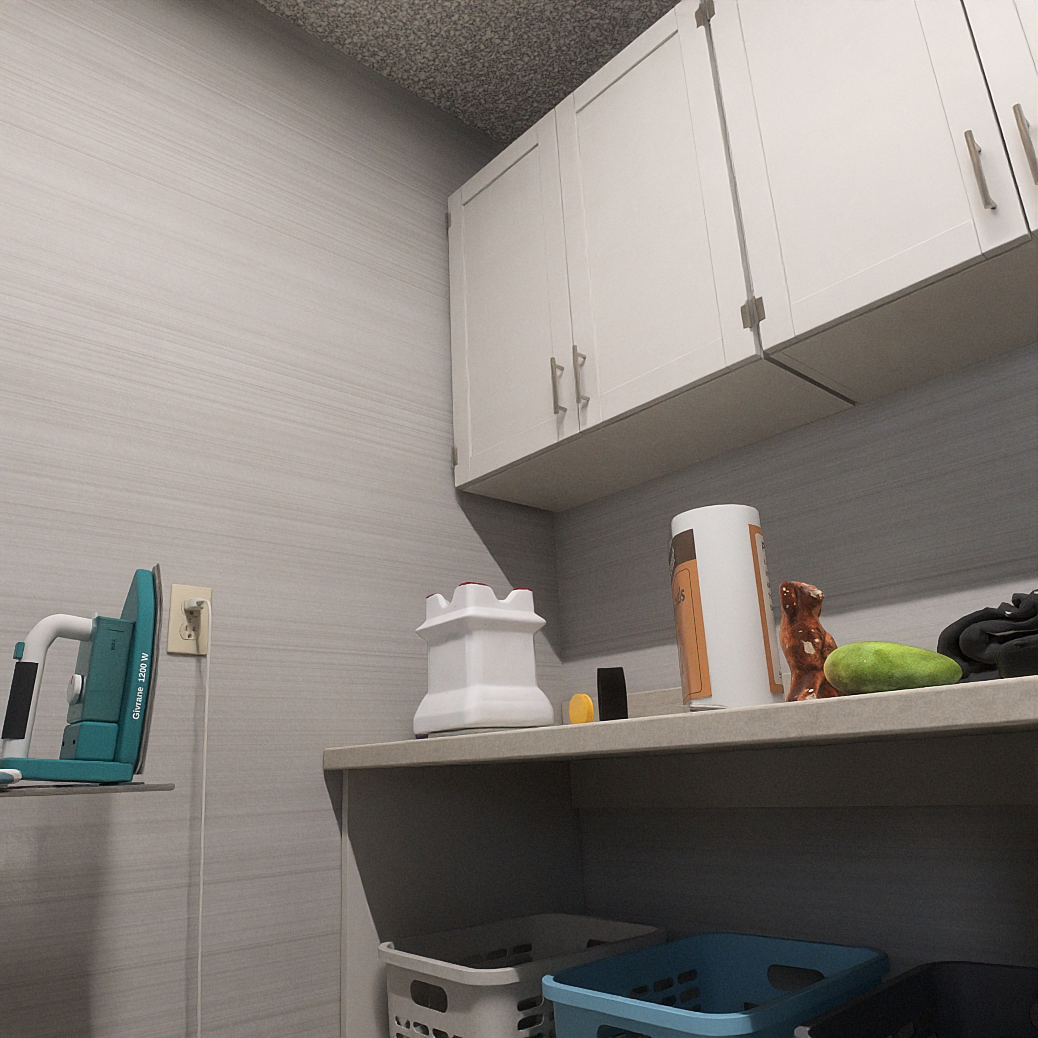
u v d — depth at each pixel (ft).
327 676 4.967
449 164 6.895
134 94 5.076
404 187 6.467
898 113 3.809
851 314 3.834
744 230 4.354
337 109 6.199
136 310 4.739
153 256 4.894
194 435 4.788
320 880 4.614
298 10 6.009
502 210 6.091
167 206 5.039
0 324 4.222
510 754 3.613
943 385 4.474
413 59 6.491
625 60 5.295
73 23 4.914
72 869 3.827
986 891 3.913
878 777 4.326
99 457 4.394
